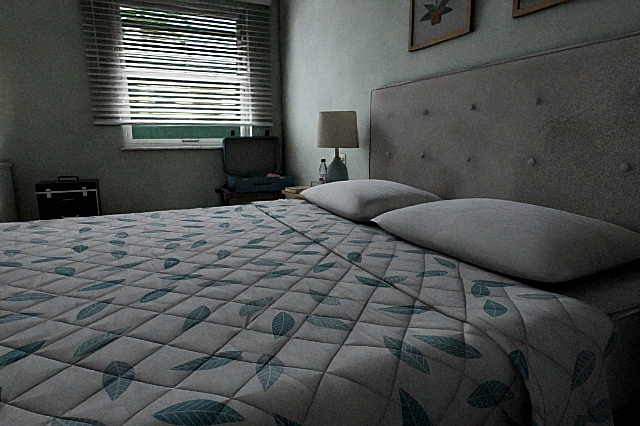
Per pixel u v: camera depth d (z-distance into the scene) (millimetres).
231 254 1140
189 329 690
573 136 1180
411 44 1910
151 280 932
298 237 1333
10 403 497
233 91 3478
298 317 734
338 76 2645
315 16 2889
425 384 541
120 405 486
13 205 2895
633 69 1028
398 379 538
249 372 553
